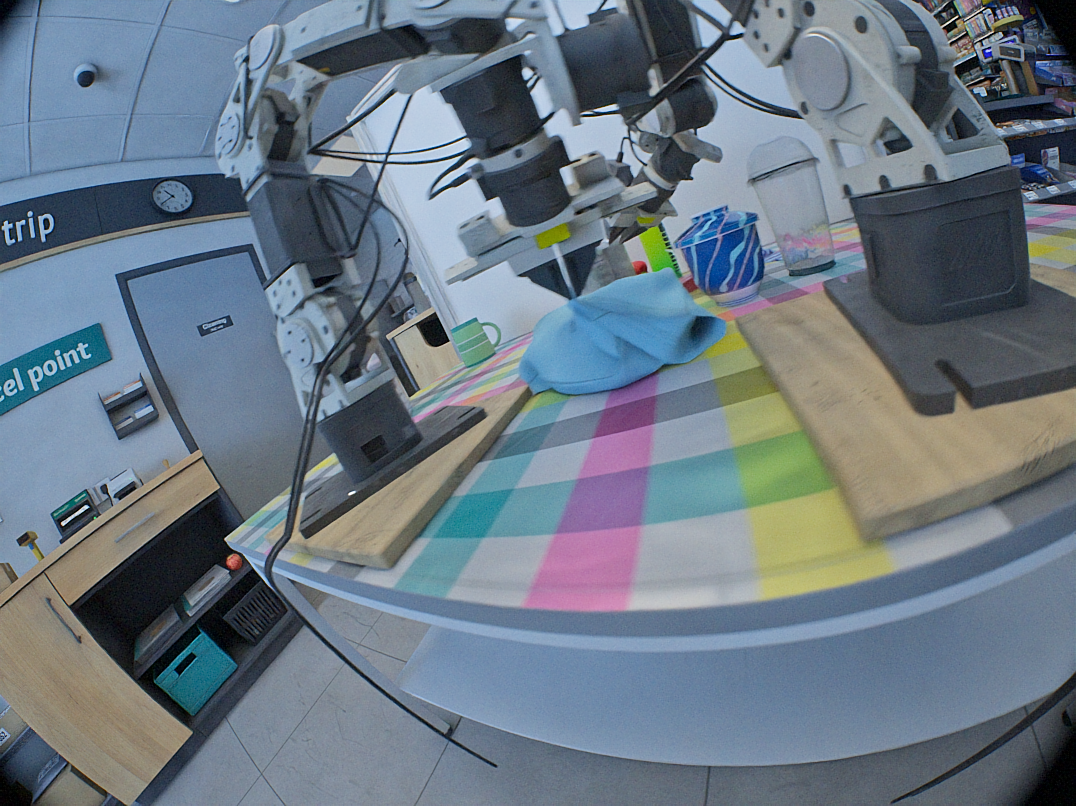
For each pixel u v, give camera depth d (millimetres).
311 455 2020
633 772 418
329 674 919
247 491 1586
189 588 1040
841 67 81
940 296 90
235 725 720
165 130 1096
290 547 267
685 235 342
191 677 728
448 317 1075
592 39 139
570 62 149
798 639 94
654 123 316
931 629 222
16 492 498
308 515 272
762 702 305
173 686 652
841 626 84
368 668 539
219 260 1658
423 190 954
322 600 1394
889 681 216
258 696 858
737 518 113
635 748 332
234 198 1752
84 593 543
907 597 59
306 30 155
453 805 441
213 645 858
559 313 391
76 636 402
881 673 232
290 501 214
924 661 199
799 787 253
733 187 660
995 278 67
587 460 208
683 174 393
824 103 105
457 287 1062
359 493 273
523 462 246
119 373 1063
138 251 1175
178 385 1355
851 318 155
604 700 424
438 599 150
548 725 416
